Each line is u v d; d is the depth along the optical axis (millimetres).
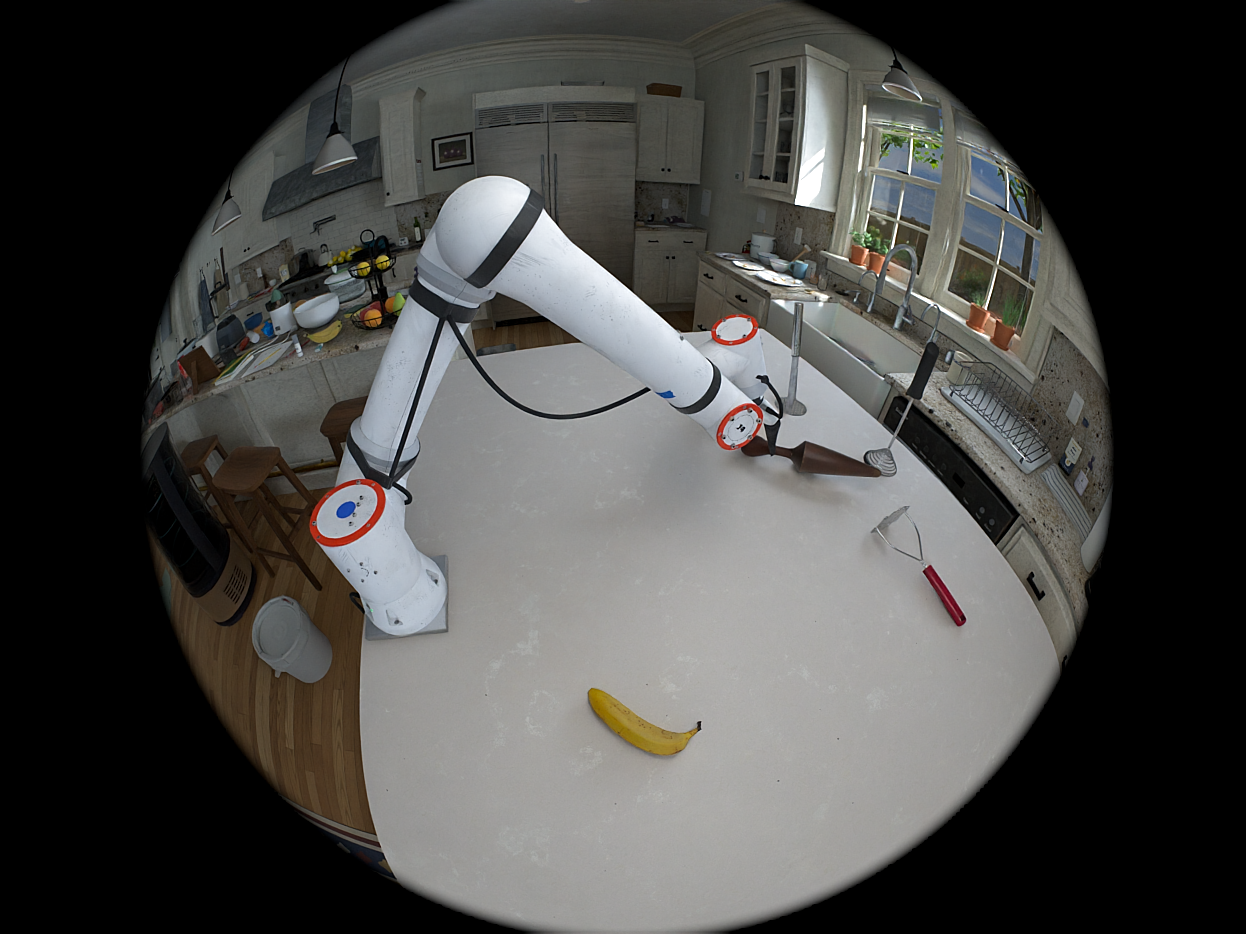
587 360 1202
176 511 801
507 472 807
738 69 2112
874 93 1188
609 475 808
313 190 2164
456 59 2085
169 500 753
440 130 2637
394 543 449
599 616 568
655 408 1002
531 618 559
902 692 439
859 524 709
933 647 487
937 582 560
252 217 2106
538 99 2323
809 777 366
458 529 684
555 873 271
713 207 3262
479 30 1600
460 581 600
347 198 2737
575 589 603
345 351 1258
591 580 617
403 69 1930
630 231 3238
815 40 1208
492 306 3386
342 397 1631
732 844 304
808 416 1000
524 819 330
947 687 424
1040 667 366
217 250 2832
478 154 2461
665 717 450
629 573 630
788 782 365
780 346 1350
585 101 2364
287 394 1509
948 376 1179
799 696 461
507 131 2393
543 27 1816
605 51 2411
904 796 300
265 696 931
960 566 609
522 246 297
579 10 1505
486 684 472
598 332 378
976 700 386
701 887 253
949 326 1327
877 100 1164
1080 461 706
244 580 1246
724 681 488
